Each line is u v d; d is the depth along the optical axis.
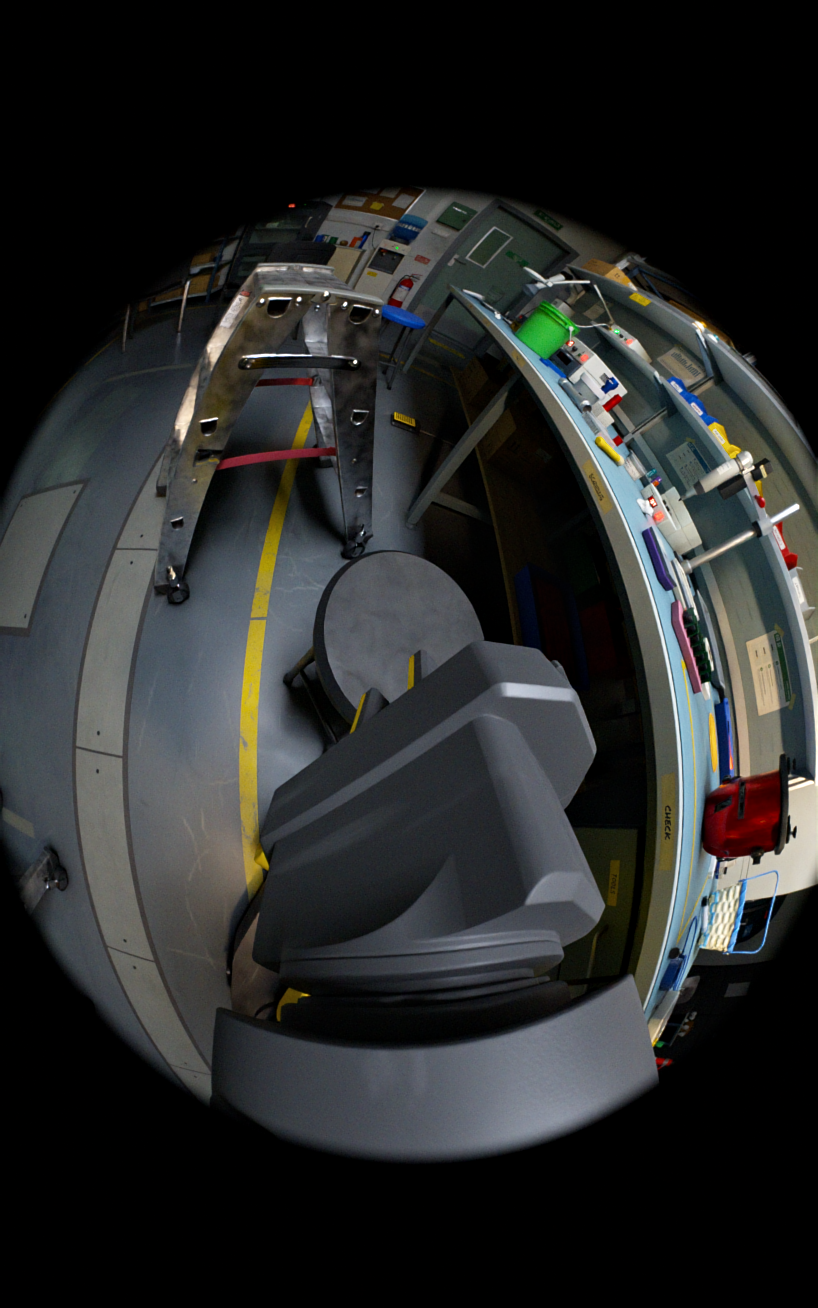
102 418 0.512
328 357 0.329
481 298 0.847
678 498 0.484
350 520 0.865
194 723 0.669
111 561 0.585
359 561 0.450
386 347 1.606
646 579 0.313
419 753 0.069
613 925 0.316
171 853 0.543
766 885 0.288
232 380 0.283
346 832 0.066
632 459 0.505
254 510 0.875
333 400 0.434
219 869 0.601
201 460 0.391
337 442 0.548
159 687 0.634
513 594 1.056
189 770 0.633
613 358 0.758
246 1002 0.386
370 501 0.815
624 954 0.278
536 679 0.068
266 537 0.878
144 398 0.652
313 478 1.013
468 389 1.374
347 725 0.877
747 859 0.414
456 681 0.075
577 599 1.428
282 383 0.591
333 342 0.304
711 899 0.343
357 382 0.411
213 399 0.295
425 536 1.196
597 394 0.489
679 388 0.436
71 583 0.486
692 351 0.344
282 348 1.123
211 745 0.680
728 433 0.397
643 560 0.322
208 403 0.296
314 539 0.960
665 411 0.617
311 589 0.918
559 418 0.420
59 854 0.298
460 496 1.380
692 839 0.258
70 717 0.447
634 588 0.328
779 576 0.329
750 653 0.493
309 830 0.076
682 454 0.624
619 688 1.467
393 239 0.851
